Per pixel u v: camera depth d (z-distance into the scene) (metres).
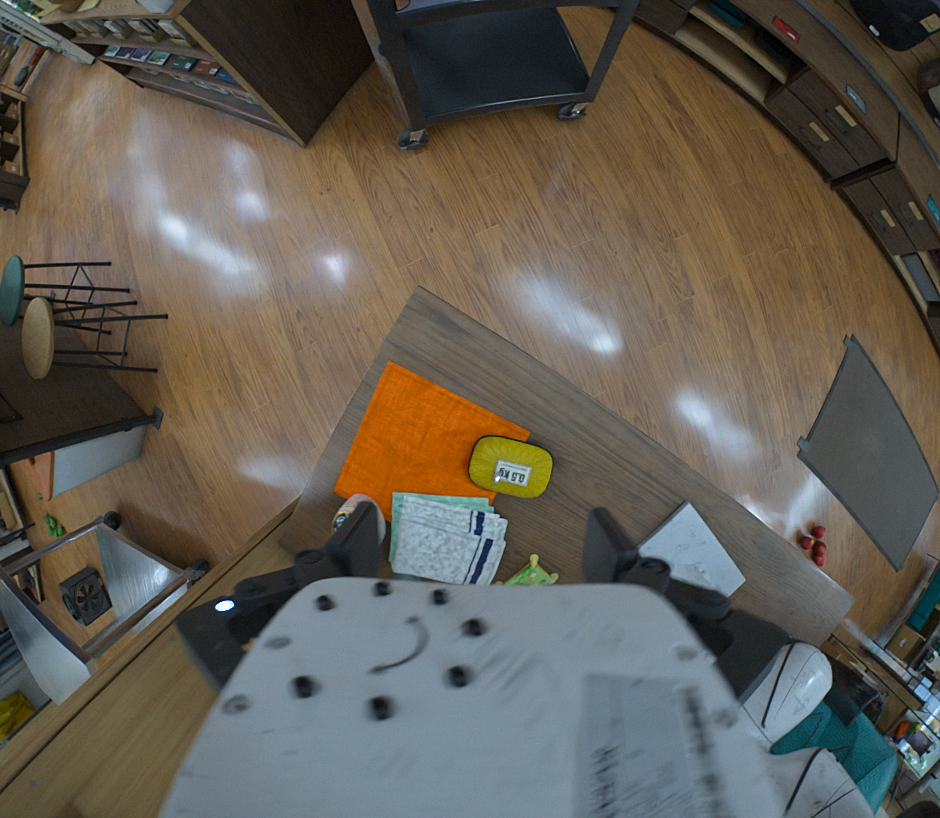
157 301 1.352
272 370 1.376
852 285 1.231
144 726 0.220
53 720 0.134
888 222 0.984
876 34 0.408
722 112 1.162
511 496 0.639
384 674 0.054
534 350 1.336
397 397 0.621
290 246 1.310
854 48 0.617
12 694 1.080
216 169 1.267
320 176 1.269
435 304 0.601
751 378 1.317
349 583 0.086
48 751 0.101
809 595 0.659
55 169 1.250
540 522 0.644
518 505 0.640
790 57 0.851
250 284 1.333
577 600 0.080
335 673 0.053
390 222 1.290
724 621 0.082
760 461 1.361
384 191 1.274
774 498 1.382
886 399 1.289
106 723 0.186
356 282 1.322
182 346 1.376
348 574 0.116
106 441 1.165
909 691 0.926
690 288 1.283
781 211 1.212
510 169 1.249
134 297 1.353
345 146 1.250
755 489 1.378
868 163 0.852
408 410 0.624
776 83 0.967
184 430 1.426
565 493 0.635
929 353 1.237
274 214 1.293
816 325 1.271
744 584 0.654
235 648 0.071
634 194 1.243
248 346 1.366
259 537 0.650
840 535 1.401
